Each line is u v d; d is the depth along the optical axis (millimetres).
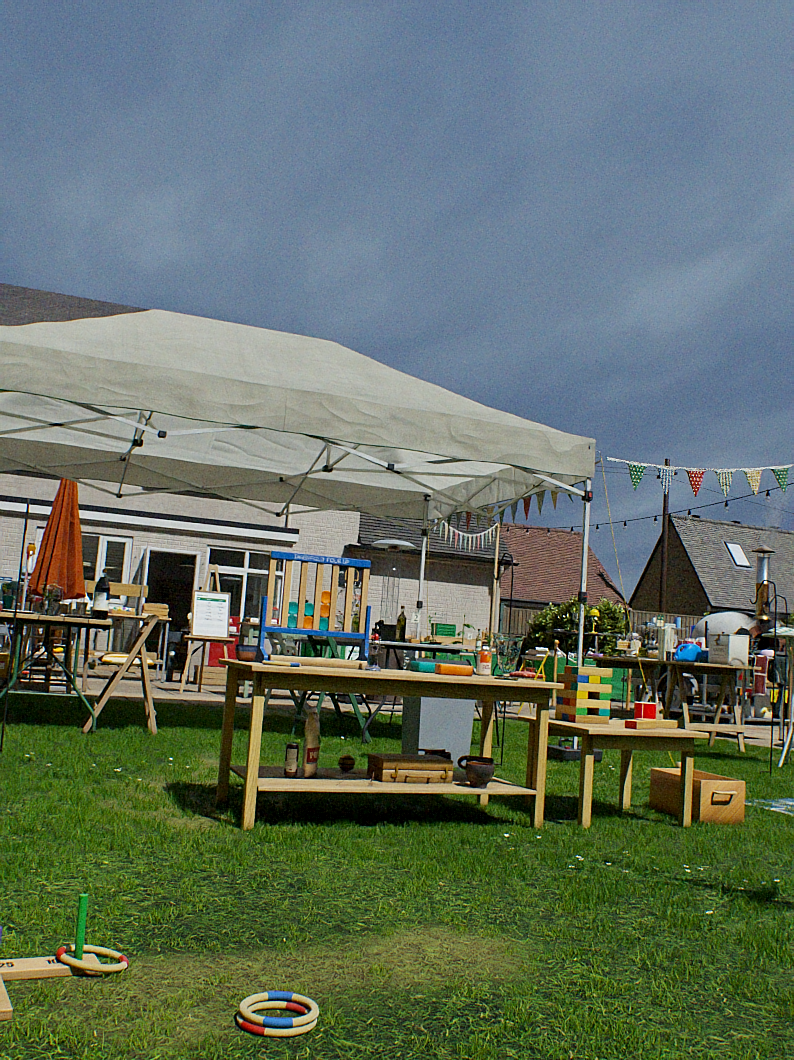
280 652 7819
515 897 2742
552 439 6680
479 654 4346
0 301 18541
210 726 7137
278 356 7134
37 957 1887
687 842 3785
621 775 4597
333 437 6091
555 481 6679
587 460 6775
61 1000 1727
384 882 2815
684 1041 1707
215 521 16472
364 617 4035
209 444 8531
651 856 3430
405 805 4243
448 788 3752
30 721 6585
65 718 6783
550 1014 1842
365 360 7560
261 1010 1761
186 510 17514
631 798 4944
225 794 3903
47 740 5598
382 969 2015
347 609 4011
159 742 5888
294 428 6002
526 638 21811
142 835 3209
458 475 8085
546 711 3907
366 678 3619
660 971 2146
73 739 5628
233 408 5878
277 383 6369
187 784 4313
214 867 2843
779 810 4785
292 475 8712
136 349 6408
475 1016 1807
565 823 4054
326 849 3213
